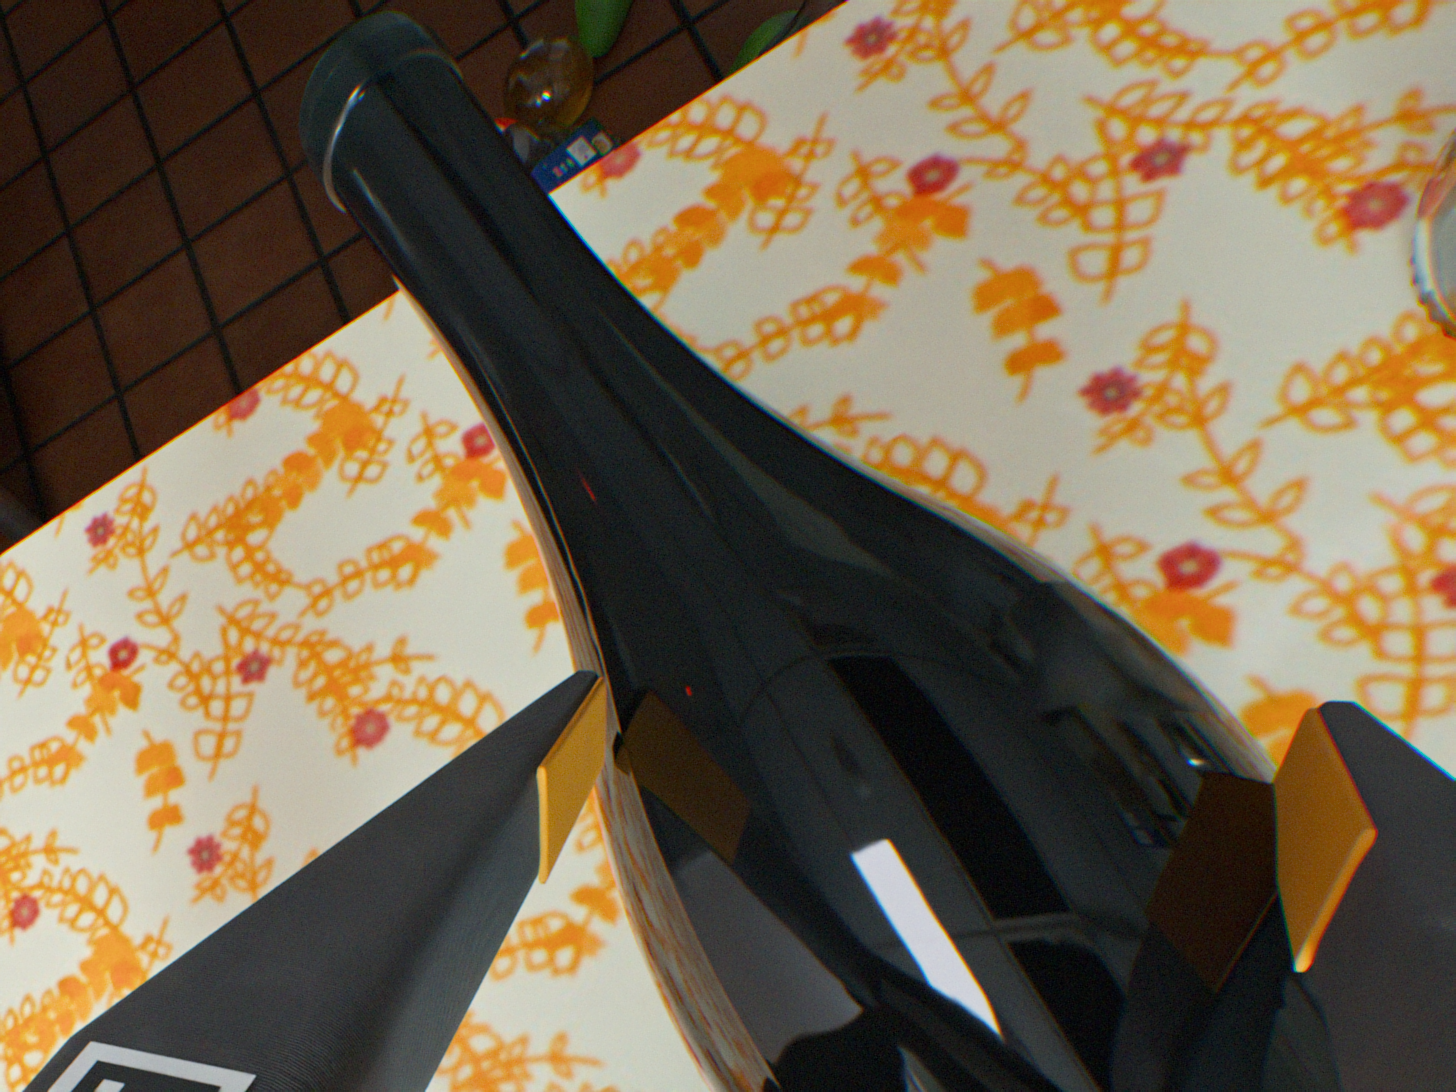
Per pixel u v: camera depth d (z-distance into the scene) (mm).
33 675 400
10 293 1586
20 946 387
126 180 1524
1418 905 100
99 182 1544
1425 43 251
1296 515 252
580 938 308
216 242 1445
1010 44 290
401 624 343
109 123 1551
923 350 290
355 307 1345
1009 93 288
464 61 1326
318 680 352
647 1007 299
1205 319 264
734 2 1194
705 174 320
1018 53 289
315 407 365
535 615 325
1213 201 266
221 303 1429
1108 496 268
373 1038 112
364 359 360
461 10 1336
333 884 127
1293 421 254
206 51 1495
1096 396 272
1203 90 270
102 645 389
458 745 330
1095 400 272
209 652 370
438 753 332
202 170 1470
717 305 314
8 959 388
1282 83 263
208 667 369
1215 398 261
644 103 1223
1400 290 248
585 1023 305
